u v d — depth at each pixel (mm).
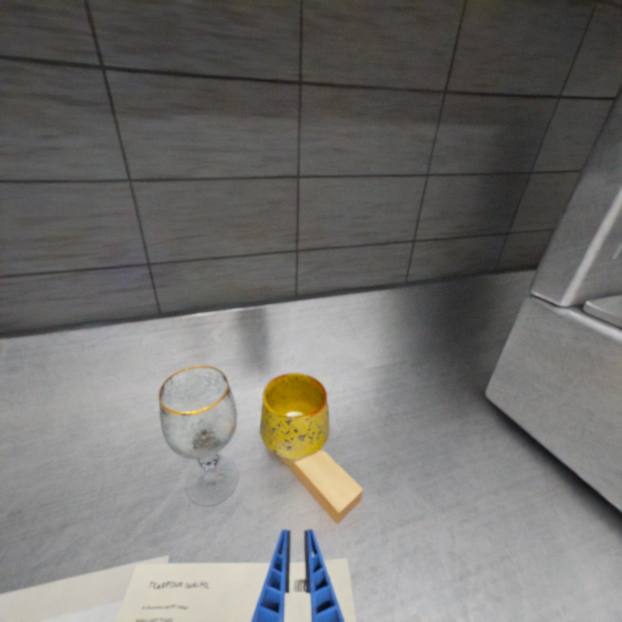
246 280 447
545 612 285
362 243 476
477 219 521
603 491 357
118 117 317
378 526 341
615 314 335
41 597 287
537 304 395
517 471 401
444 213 495
